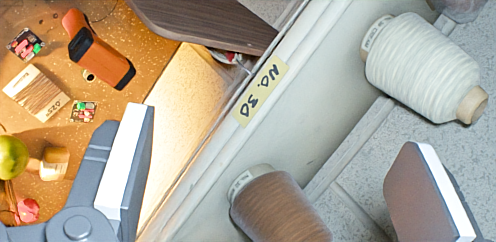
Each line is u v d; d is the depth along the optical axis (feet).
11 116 1.850
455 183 0.341
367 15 1.054
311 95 1.148
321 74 1.111
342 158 1.440
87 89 2.017
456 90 0.910
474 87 0.913
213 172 1.084
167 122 2.118
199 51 2.081
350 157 1.429
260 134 1.136
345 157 1.438
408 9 1.139
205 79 1.992
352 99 1.284
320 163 1.441
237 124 1.064
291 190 1.138
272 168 1.248
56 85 1.880
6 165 1.737
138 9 1.059
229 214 1.326
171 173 2.032
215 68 1.974
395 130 1.325
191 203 1.115
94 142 0.302
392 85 1.038
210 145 1.111
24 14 1.578
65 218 0.224
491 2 1.157
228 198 1.240
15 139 1.806
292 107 1.136
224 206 1.277
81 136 2.183
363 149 1.391
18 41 1.633
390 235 1.262
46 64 1.795
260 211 1.106
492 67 1.133
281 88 0.995
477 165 1.119
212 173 1.085
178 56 2.173
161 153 2.100
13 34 1.604
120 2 1.811
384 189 0.400
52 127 2.036
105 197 0.246
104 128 0.317
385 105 1.370
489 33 1.152
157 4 1.168
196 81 2.033
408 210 0.346
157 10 1.114
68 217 0.225
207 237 1.348
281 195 1.116
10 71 1.704
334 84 1.176
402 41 0.986
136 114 0.317
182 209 1.133
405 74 0.985
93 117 2.143
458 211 0.293
